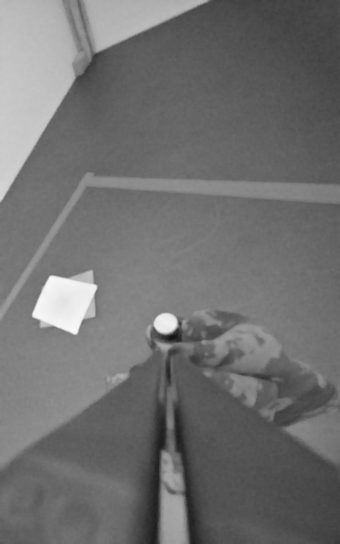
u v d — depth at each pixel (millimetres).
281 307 195
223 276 228
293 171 219
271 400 123
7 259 472
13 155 532
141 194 318
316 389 132
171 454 198
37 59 466
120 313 282
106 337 284
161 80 362
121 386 56
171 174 299
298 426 169
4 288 447
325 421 162
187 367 66
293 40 257
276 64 260
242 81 279
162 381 58
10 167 542
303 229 201
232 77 289
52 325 339
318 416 165
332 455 156
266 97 256
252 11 300
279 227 212
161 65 372
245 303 210
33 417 313
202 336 164
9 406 346
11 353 379
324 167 206
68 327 321
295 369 117
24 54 448
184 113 316
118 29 450
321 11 248
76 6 440
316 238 195
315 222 198
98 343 288
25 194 508
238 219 235
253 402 115
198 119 300
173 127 320
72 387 291
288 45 258
